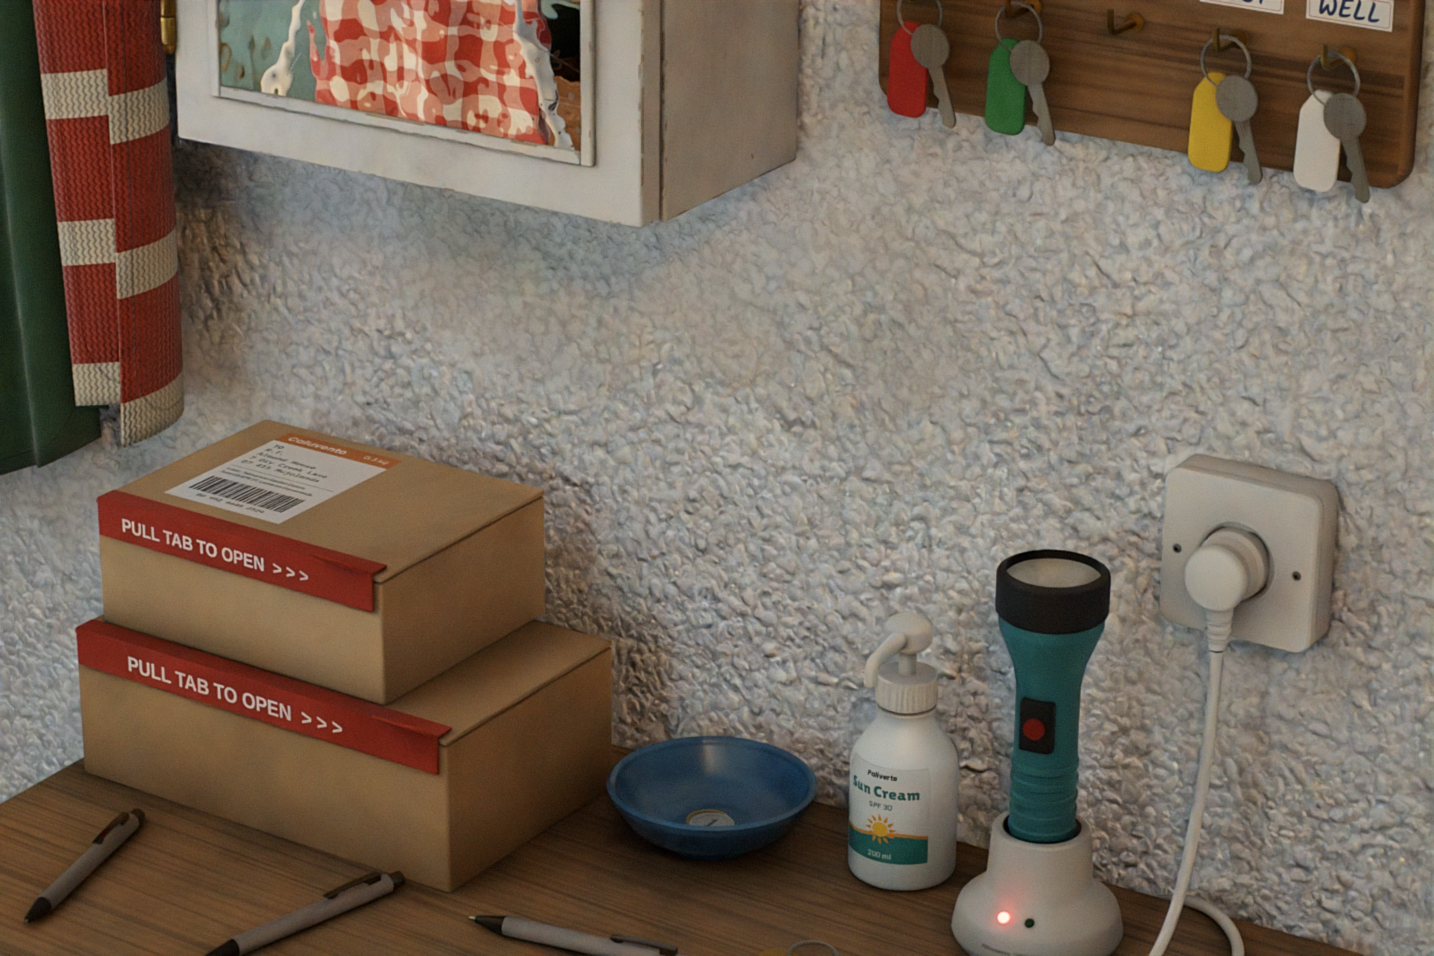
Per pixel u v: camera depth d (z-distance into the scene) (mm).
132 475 2377
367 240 2212
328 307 2245
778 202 2050
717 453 2126
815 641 2130
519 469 2206
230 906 2021
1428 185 1841
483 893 2038
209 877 2052
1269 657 1973
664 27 1885
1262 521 1913
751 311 2083
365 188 2201
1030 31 1908
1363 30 1809
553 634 2133
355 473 2153
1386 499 1906
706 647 2174
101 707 2145
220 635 2095
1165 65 1873
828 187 2029
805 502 2104
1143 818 2047
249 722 2082
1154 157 1917
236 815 2110
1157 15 1866
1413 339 1871
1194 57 1863
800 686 2145
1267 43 1839
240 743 2091
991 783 2094
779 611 2137
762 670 2157
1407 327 1870
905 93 1939
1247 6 1838
